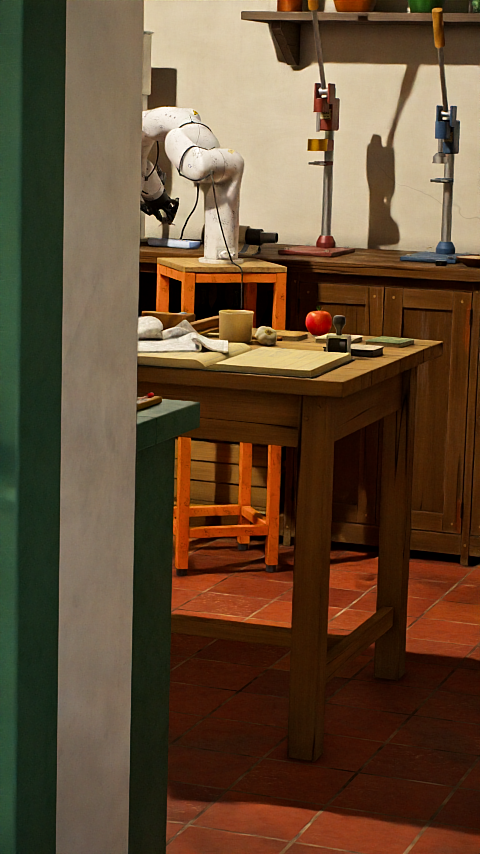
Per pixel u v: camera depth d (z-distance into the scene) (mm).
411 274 5465
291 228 6207
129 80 1997
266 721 4092
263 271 5254
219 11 6189
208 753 3879
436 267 5439
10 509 1705
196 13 6217
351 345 4088
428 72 5977
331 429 3760
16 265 1668
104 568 2041
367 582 5329
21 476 1703
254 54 6169
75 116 1883
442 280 5461
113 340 2014
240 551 5660
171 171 6326
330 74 6089
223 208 5302
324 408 3723
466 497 5528
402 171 6052
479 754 3918
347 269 5529
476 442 5494
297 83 6132
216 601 5078
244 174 6237
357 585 5292
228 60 6202
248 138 6215
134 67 2007
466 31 5917
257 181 6225
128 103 2000
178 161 5296
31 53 1653
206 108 6251
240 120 6216
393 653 4397
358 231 6130
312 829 3484
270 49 6147
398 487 4335
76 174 1896
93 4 1901
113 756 2107
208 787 3685
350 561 5573
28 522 1723
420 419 5550
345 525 5671
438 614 5008
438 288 5468
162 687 2583
